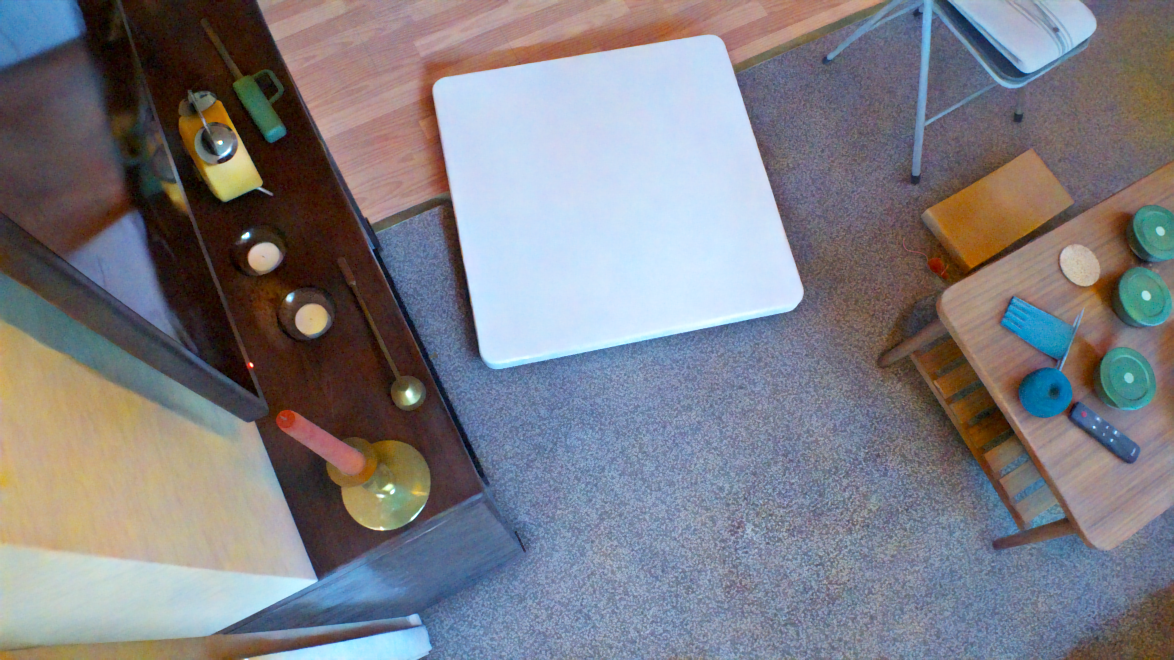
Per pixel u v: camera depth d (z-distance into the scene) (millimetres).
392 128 2230
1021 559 1903
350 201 1844
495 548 1346
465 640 1808
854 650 1827
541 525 1895
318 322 828
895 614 1855
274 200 891
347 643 1144
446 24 2350
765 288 2048
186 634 681
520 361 1982
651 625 1831
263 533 669
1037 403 1527
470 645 1805
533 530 1891
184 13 971
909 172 2239
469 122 2178
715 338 2061
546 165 2143
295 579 698
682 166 2156
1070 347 1625
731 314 2022
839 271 2134
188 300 523
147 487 485
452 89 2210
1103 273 1683
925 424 2005
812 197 2203
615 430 1974
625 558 1877
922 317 2099
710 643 1823
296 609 857
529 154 2152
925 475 1964
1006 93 2341
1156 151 2302
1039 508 1783
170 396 602
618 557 1877
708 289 2042
